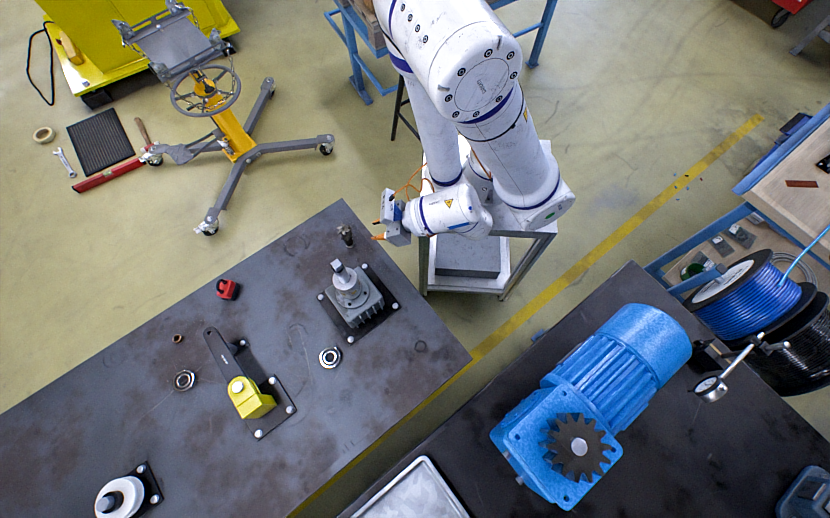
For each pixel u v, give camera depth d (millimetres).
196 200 2179
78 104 2450
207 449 885
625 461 880
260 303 1021
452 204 863
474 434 900
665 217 2150
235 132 2063
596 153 2319
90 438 893
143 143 2333
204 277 1999
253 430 894
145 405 921
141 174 2246
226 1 2841
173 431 900
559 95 2498
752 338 812
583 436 559
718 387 757
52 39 2494
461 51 405
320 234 1101
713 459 882
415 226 912
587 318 1009
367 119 2413
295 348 975
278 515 836
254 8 2813
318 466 873
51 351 1849
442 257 1778
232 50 2637
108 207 2159
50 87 2505
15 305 1937
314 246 1086
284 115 2423
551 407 630
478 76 437
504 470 872
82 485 856
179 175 2244
